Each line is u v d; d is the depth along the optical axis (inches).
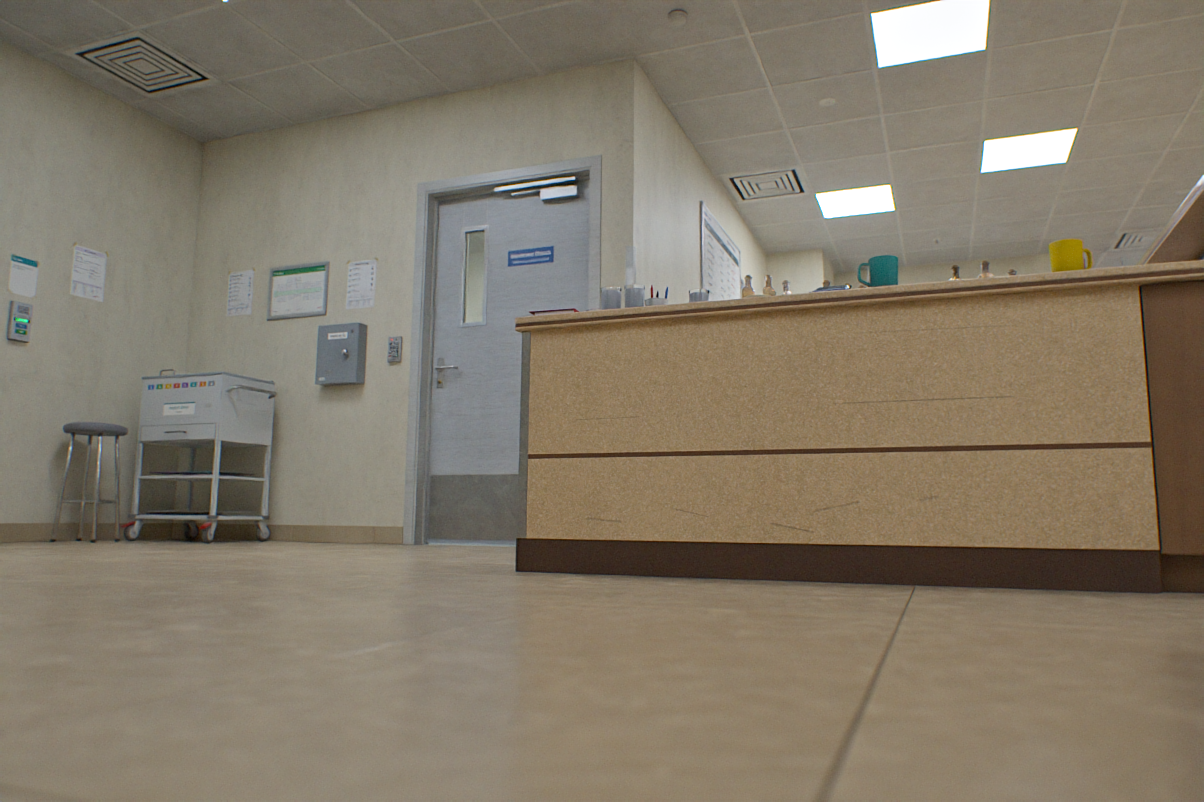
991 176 250.59
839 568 88.63
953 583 84.51
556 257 192.50
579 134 189.78
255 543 188.06
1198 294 79.96
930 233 301.22
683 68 192.08
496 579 89.17
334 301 208.51
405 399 197.18
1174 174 247.43
